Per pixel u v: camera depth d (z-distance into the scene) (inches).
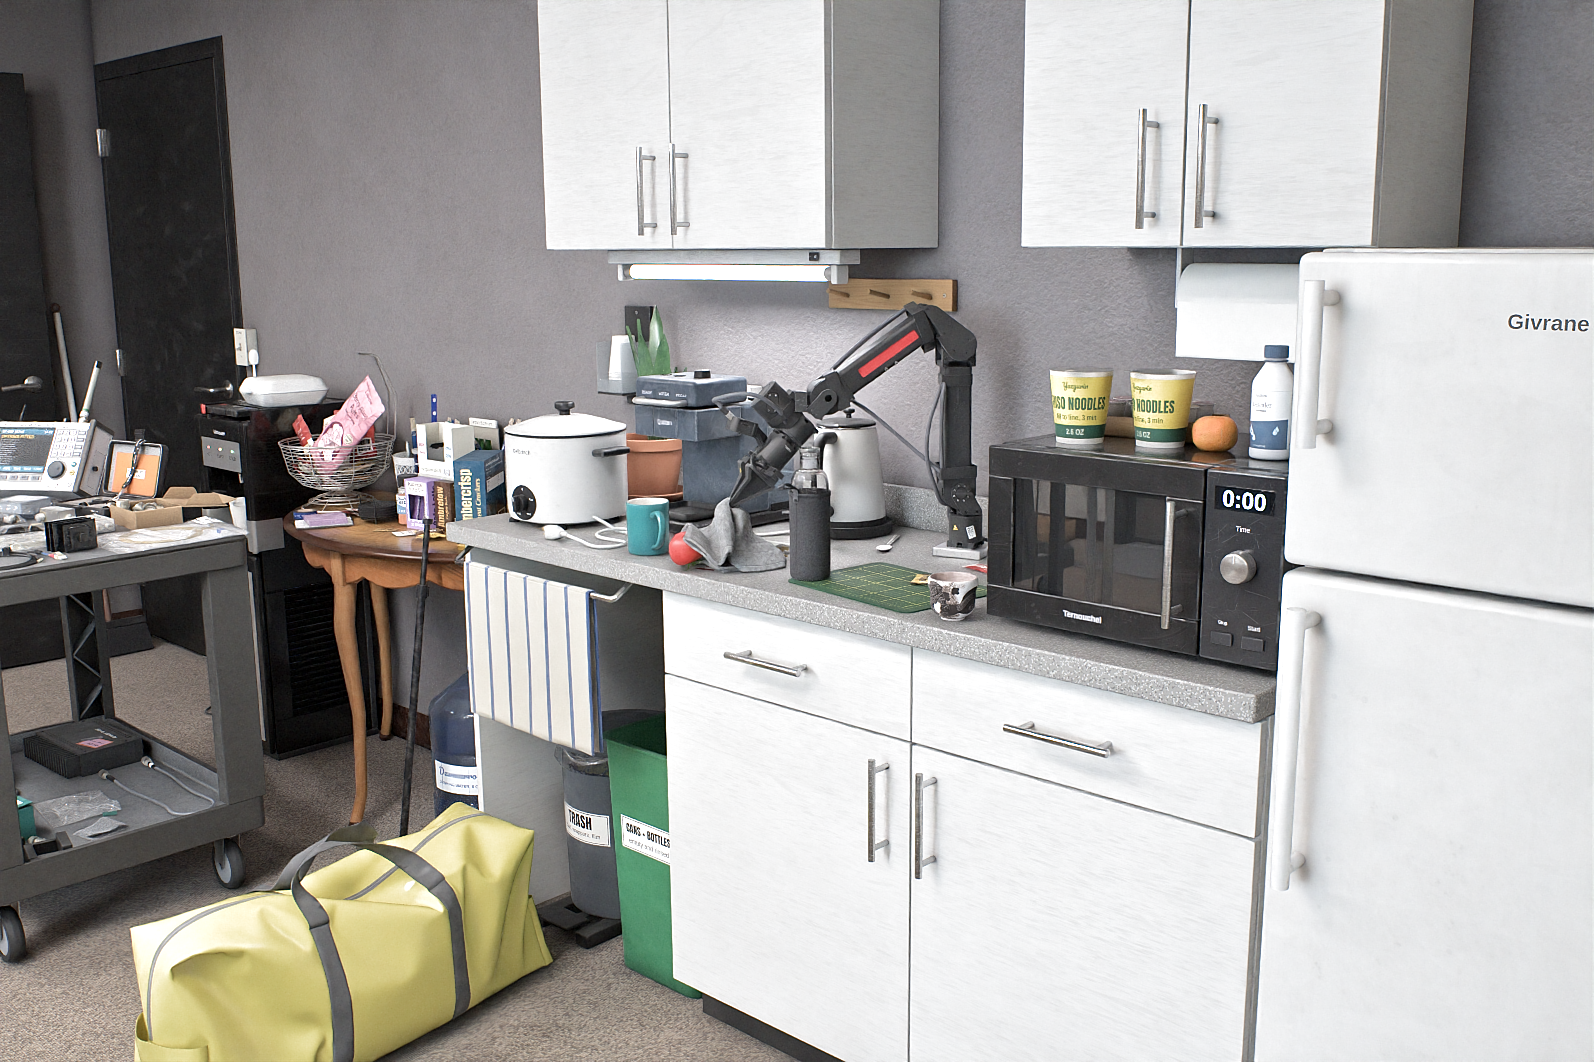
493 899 110.85
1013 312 106.58
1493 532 61.16
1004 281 106.72
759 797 99.14
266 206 178.70
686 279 129.60
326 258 170.76
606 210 116.38
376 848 107.66
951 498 103.34
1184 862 77.14
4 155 194.69
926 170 108.21
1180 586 76.94
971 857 87.12
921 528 114.39
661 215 112.10
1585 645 59.29
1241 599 74.64
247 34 176.08
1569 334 58.04
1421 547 63.32
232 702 128.14
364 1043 101.79
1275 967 71.04
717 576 98.85
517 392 149.00
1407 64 76.26
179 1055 94.13
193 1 184.23
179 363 200.86
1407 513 63.53
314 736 169.53
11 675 200.70
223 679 127.27
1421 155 79.09
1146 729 77.58
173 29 188.96
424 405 161.00
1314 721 67.86
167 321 201.60
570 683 108.53
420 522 144.89
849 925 94.99
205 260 191.28
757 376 125.32
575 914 124.58
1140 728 77.83
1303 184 77.68
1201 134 79.40
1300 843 69.21
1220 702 73.26
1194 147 81.62
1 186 194.95
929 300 110.77
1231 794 74.67
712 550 100.36
